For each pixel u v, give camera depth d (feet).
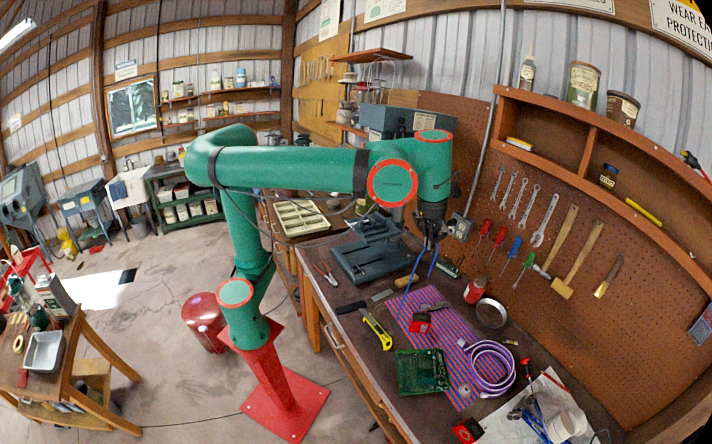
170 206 7.949
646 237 0.892
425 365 2.007
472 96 2.696
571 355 1.664
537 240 2.042
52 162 4.606
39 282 1.335
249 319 1.984
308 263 3.356
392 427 2.615
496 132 1.970
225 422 3.198
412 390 1.783
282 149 1.207
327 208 4.911
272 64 8.827
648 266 0.860
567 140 1.569
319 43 6.160
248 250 2.112
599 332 1.351
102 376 2.285
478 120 2.562
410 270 3.367
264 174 1.202
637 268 0.988
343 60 4.292
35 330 1.126
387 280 3.166
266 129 10.237
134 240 7.648
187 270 6.798
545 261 1.977
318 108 6.998
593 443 0.677
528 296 2.306
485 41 2.181
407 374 1.933
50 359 1.019
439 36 2.781
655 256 0.784
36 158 3.760
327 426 3.518
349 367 3.541
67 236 5.956
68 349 1.400
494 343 2.185
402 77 3.865
